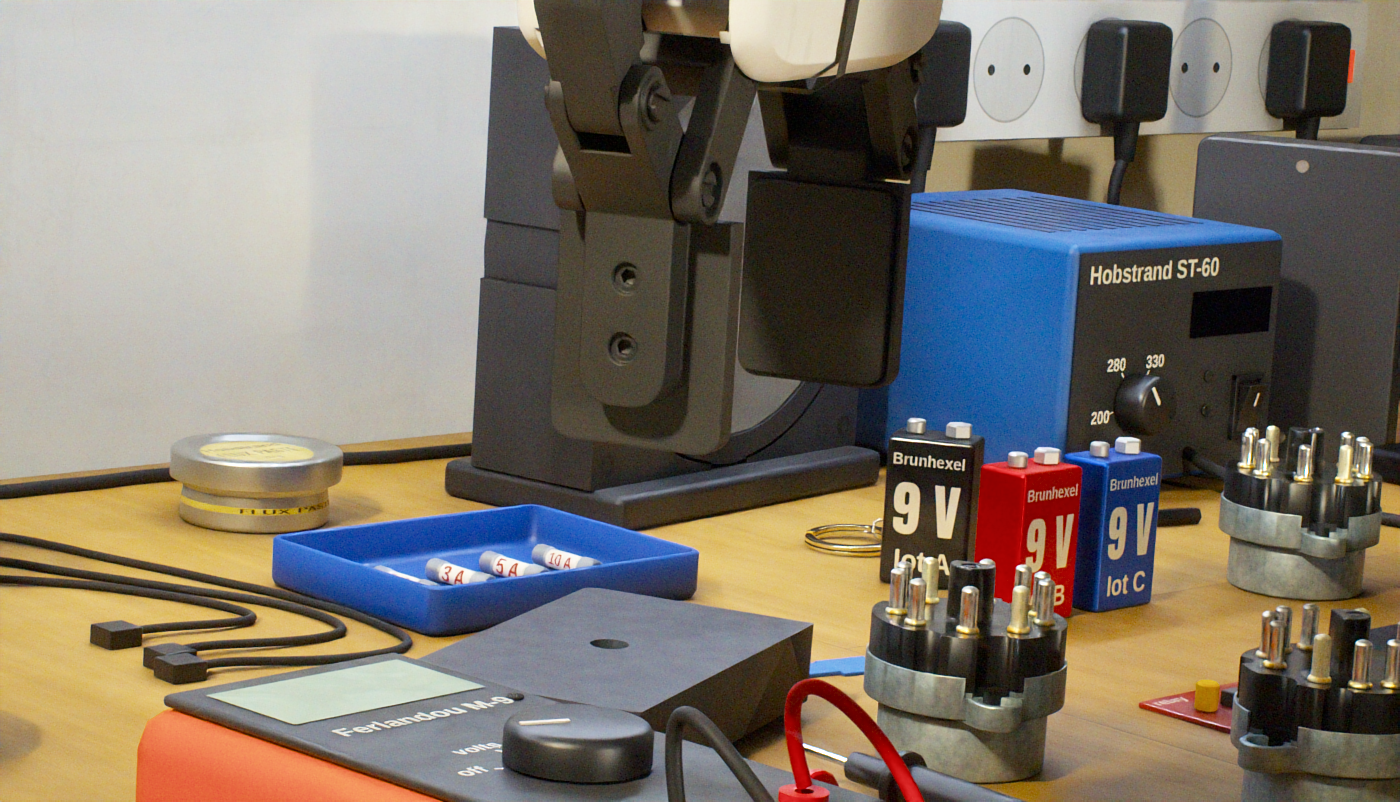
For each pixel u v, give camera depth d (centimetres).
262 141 116.0
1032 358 116.3
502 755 69.0
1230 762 85.5
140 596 95.9
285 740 70.2
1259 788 80.1
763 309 67.8
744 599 100.0
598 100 56.5
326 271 118.7
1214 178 127.0
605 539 102.4
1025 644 81.6
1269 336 122.7
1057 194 144.6
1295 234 126.3
